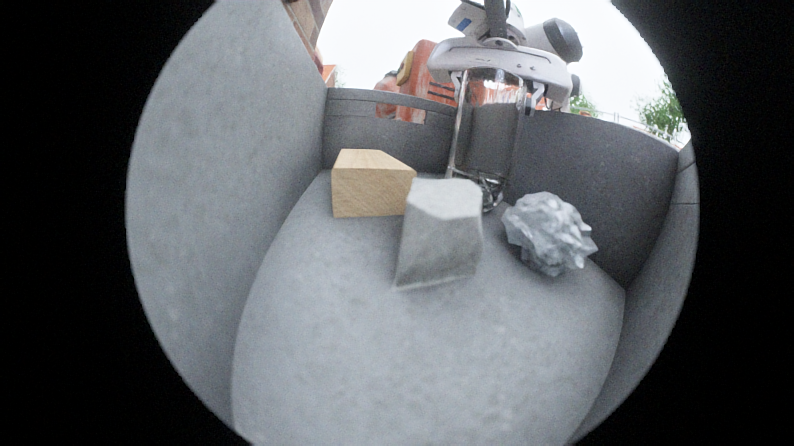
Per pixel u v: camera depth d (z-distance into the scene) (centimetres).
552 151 15.2
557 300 6.6
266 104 5.8
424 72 42.0
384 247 10.4
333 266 8.0
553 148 15.0
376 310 6.2
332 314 5.5
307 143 16.2
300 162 14.5
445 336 5.3
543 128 15.8
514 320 5.9
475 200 8.5
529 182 19.3
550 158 15.7
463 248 7.6
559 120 13.2
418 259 6.9
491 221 16.3
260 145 6.3
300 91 10.3
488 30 12.0
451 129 31.9
